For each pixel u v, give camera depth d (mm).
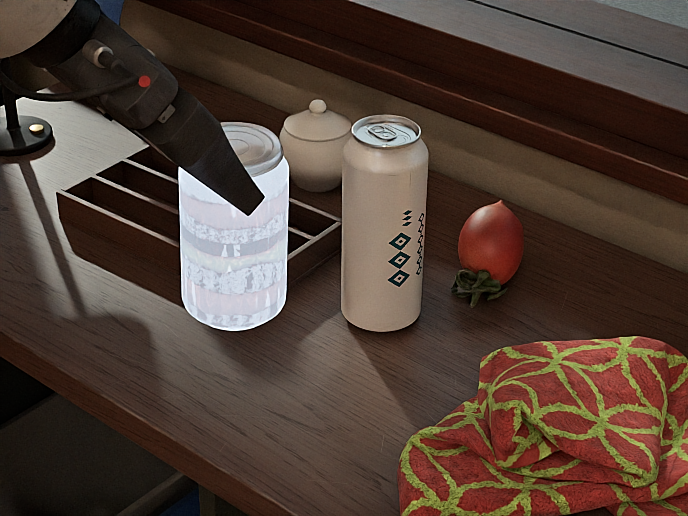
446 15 1264
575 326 1086
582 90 1155
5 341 1074
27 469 1590
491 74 1214
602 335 1076
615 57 1187
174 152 669
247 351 1053
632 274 1152
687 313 1103
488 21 1253
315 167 1236
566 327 1085
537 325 1087
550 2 1294
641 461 891
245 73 1446
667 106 1106
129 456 1730
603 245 1192
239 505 941
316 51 1308
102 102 661
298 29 1334
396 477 931
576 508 890
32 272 1145
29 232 1200
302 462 944
